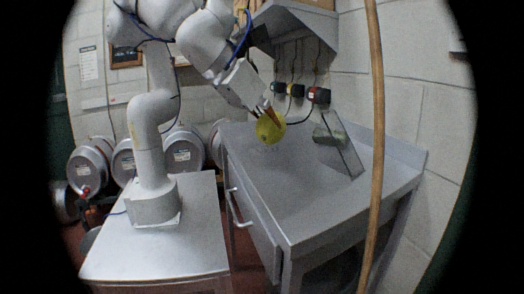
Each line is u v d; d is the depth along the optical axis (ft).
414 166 1.531
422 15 1.262
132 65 5.038
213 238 1.311
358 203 1.159
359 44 2.094
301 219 1.067
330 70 2.688
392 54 1.681
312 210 1.136
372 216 1.064
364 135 2.162
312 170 1.621
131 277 0.904
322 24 2.276
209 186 1.972
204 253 1.176
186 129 5.057
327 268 2.156
